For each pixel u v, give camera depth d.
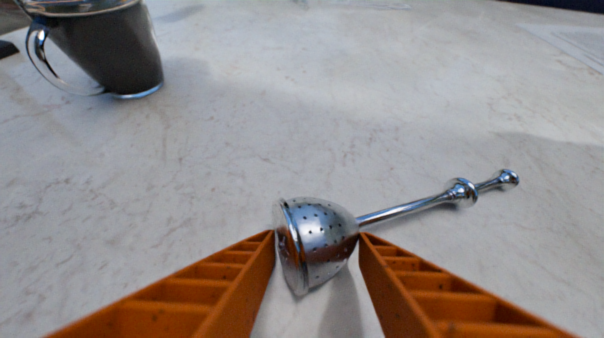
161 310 0.052
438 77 0.273
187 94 0.226
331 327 0.109
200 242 0.132
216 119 0.203
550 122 0.225
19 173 0.156
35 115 0.195
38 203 0.143
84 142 0.178
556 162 0.189
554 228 0.149
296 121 0.207
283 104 0.223
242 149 0.181
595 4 0.536
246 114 0.210
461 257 0.133
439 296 0.056
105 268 0.121
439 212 0.152
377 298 0.079
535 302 0.120
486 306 0.054
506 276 0.128
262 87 0.241
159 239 0.132
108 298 0.112
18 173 0.156
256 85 0.243
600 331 0.113
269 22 0.364
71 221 0.136
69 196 0.147
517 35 0.380
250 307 0.073
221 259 0.086
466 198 0.142
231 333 0.057
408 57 0.305
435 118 0.220
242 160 0.174
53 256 0.123
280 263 0.126
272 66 0.271
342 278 0.123
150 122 0.197
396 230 0.142
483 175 0.175
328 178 0.166
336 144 0.190
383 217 0.125
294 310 0.112
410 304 0.052
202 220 0.141
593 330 0.113
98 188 0.152
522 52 0.334
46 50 0.270
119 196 0.149
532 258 0.135
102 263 0.122
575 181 0.176
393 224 0.145
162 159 0.171
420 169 0.176
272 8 0.410
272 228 0.139
